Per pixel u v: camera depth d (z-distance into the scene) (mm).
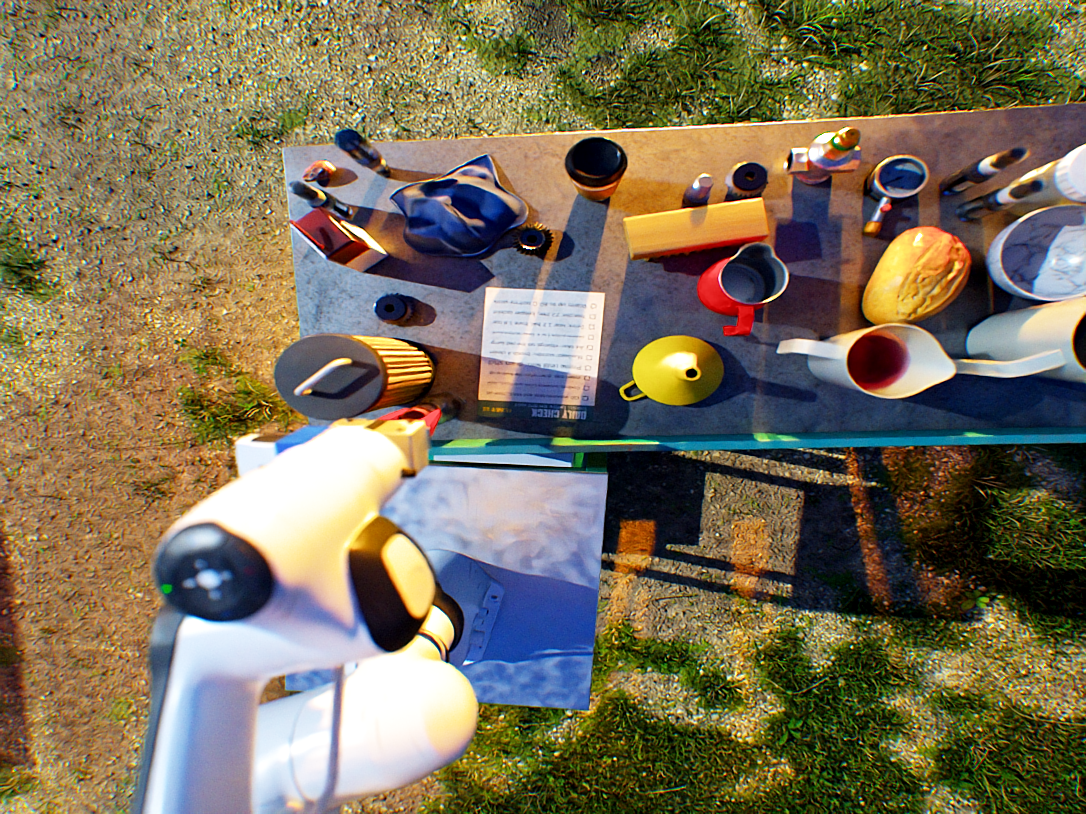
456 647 743
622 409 733
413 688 472
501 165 708
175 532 303
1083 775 1563
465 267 724
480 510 818
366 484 396
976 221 684
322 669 859
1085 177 581
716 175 695
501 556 824
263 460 437
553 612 829
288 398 570
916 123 676
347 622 338
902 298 630
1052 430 676
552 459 1323
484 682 847
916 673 1586
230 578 294
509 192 704
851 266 697
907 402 711
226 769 339
